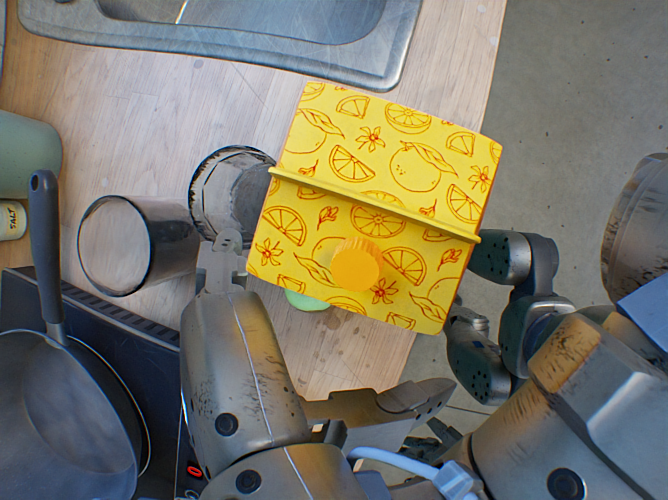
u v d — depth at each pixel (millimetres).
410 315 148
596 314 306
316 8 484
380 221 133
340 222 136
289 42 330
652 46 1066
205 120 349
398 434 149
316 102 141
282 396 123
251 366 125
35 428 347
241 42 334
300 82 337
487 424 96
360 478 101
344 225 136
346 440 138
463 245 130
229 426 108
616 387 60
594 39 1083
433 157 136
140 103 353
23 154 307
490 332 1252
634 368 59
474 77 320
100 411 331
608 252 99
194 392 122
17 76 364
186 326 143
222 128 348
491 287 1234
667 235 75
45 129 343
